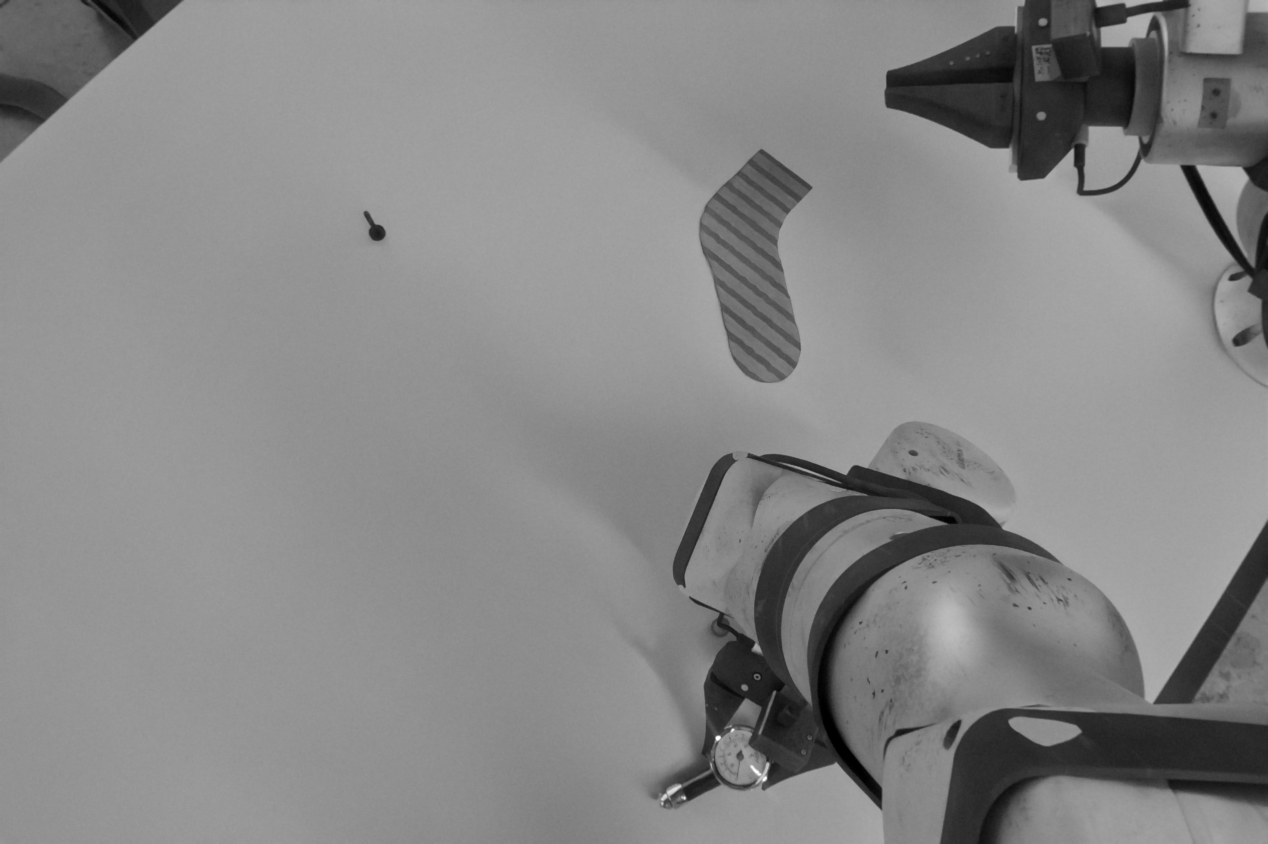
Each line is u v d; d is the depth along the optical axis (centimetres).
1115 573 92.1
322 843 85.1
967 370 98.5
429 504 94.6
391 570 92.6
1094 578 92.0
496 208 104.6
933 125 107.5
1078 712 23.3
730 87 109.2
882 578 35.9
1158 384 98.0
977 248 102.8
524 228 103.9
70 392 98.4
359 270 102.4
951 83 65.7
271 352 99.6
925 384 98.1
